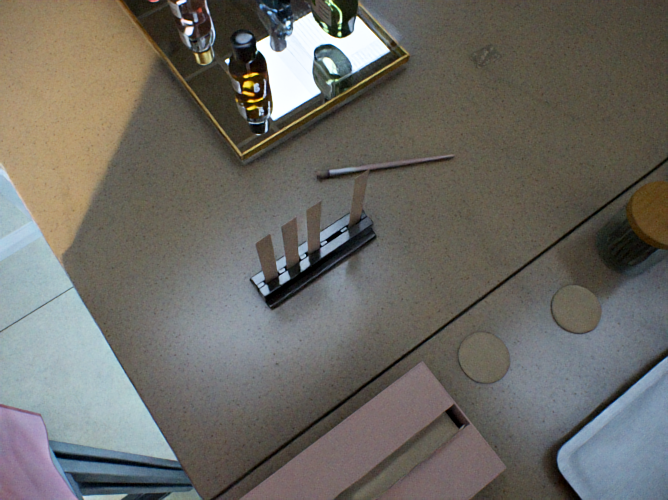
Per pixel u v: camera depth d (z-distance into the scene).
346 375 0.626
